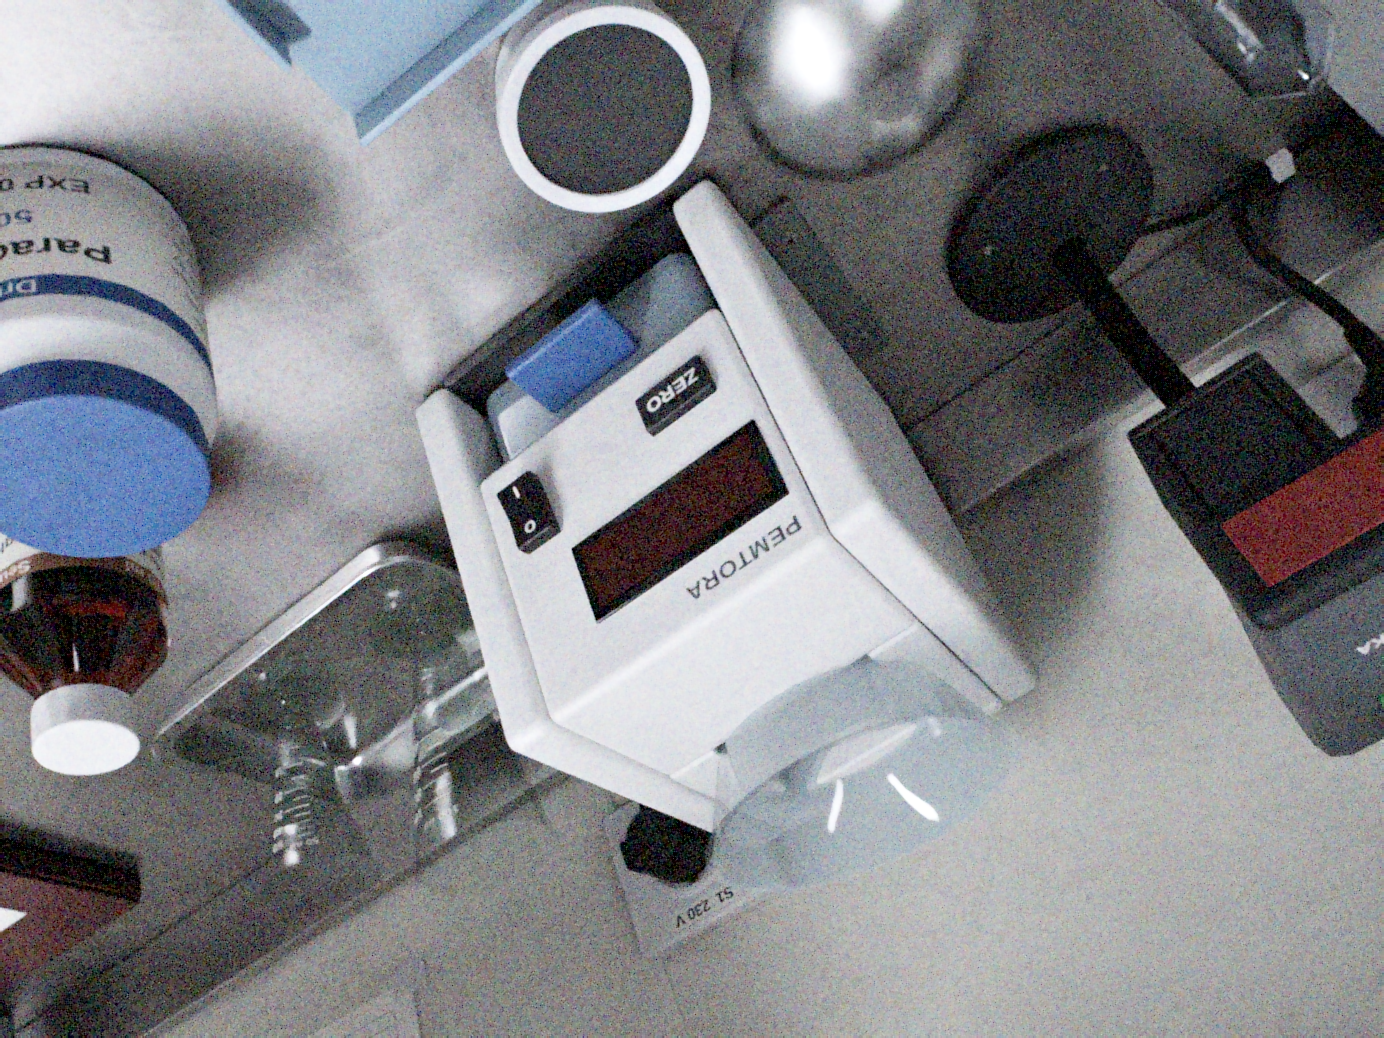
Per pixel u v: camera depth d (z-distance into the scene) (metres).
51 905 0.664
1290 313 0.528
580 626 0.396
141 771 0.622
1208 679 0.508
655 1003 0.593
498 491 0.437
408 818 0.687
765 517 0.371
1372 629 0.314
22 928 0.673
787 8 0.389
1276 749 0.486
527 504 0.418
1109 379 0.552
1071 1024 0.492
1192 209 0.540
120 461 0.331
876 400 0.531
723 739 0.436
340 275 0.427
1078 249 0.502
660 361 0.416
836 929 0.557
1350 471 0.311
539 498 0.416
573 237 0.446
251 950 0.718
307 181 0.395
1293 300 0.521
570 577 0.405
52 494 0.332
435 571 0.529
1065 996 0.496
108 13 0.338
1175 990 0.476
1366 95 0.466
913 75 0.403
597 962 0.618
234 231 0.400
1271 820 0.478
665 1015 0.588
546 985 0.629
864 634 0.408
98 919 0.692
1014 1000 0.506
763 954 0.572
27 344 0.318
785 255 0.480
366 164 0.397
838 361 0.474
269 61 0.360
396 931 0.694
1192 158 0.515
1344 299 0.531
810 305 0.506
